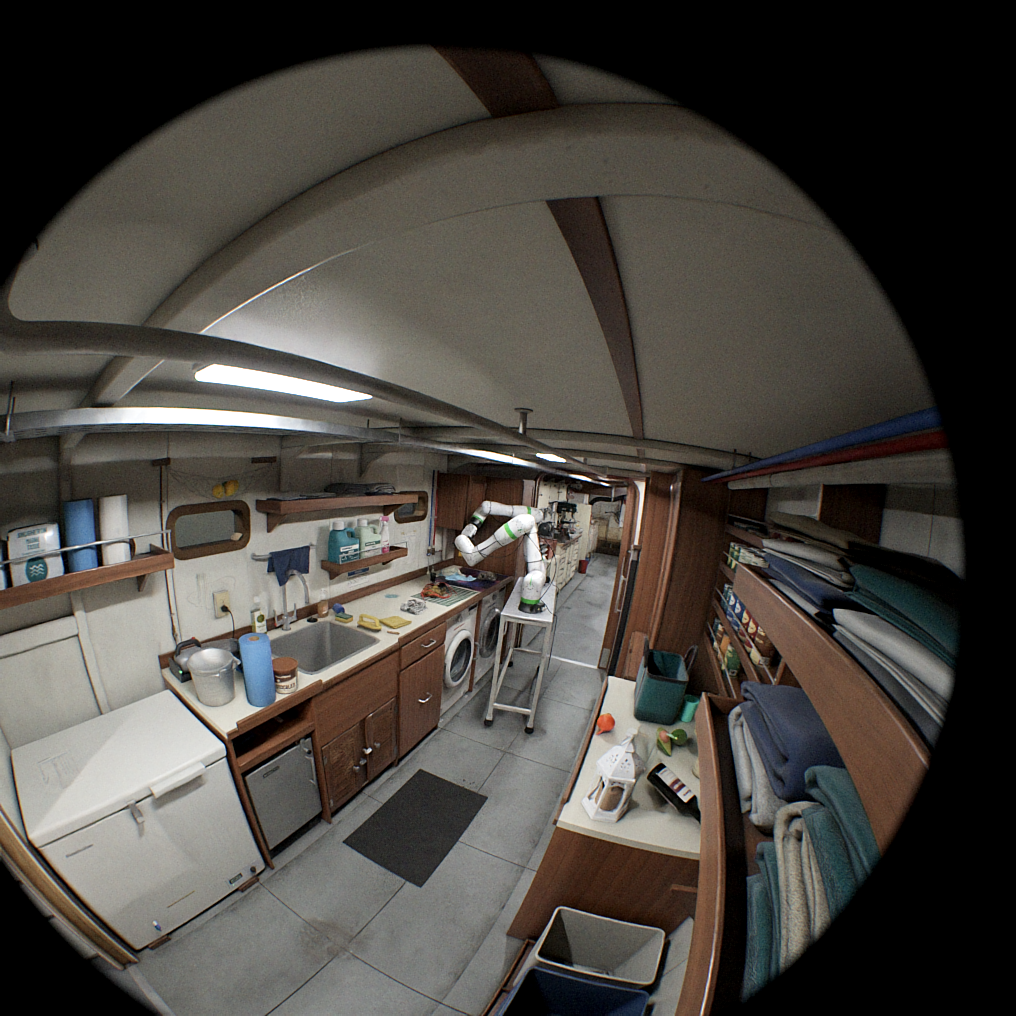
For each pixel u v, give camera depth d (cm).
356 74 5.4
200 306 22.9
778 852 23.0
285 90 5.6
